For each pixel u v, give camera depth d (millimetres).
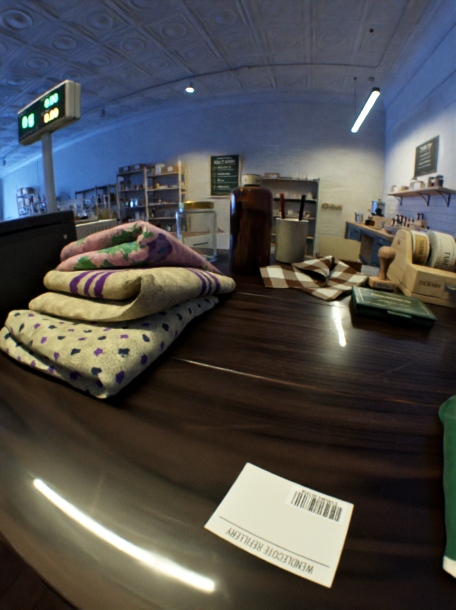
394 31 1229
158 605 52
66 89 369
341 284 376
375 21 1198
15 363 179
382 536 68
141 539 75
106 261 236
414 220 2128
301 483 100
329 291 331
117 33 1571
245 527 81
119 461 111
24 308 241
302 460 112
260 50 2055
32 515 74
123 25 1467
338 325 249
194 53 2141
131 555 68
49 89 2378
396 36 1297
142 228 234
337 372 178
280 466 110
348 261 459
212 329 243
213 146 4176
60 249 277
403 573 52
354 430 126
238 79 2889
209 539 77
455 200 1406
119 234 243
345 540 71
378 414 135
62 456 108
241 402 154
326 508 86
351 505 85
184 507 91
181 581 61
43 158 489
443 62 1115
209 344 218
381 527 72
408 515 73
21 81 1946
